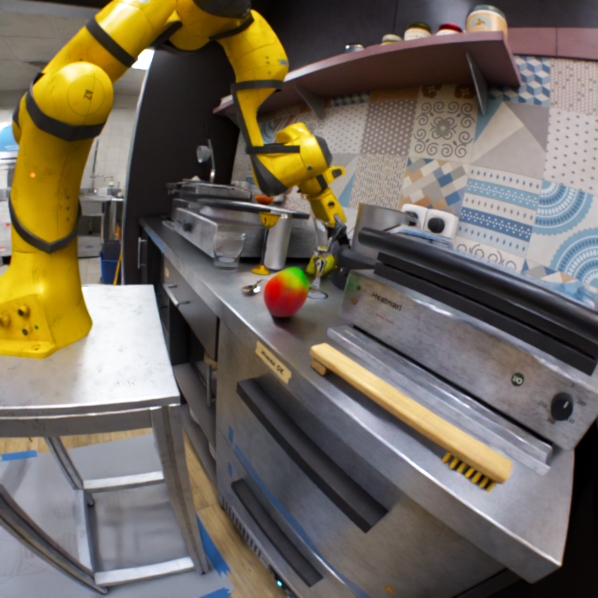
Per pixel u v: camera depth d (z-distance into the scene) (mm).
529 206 493
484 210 587
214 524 774
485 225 590
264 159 536
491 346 276
